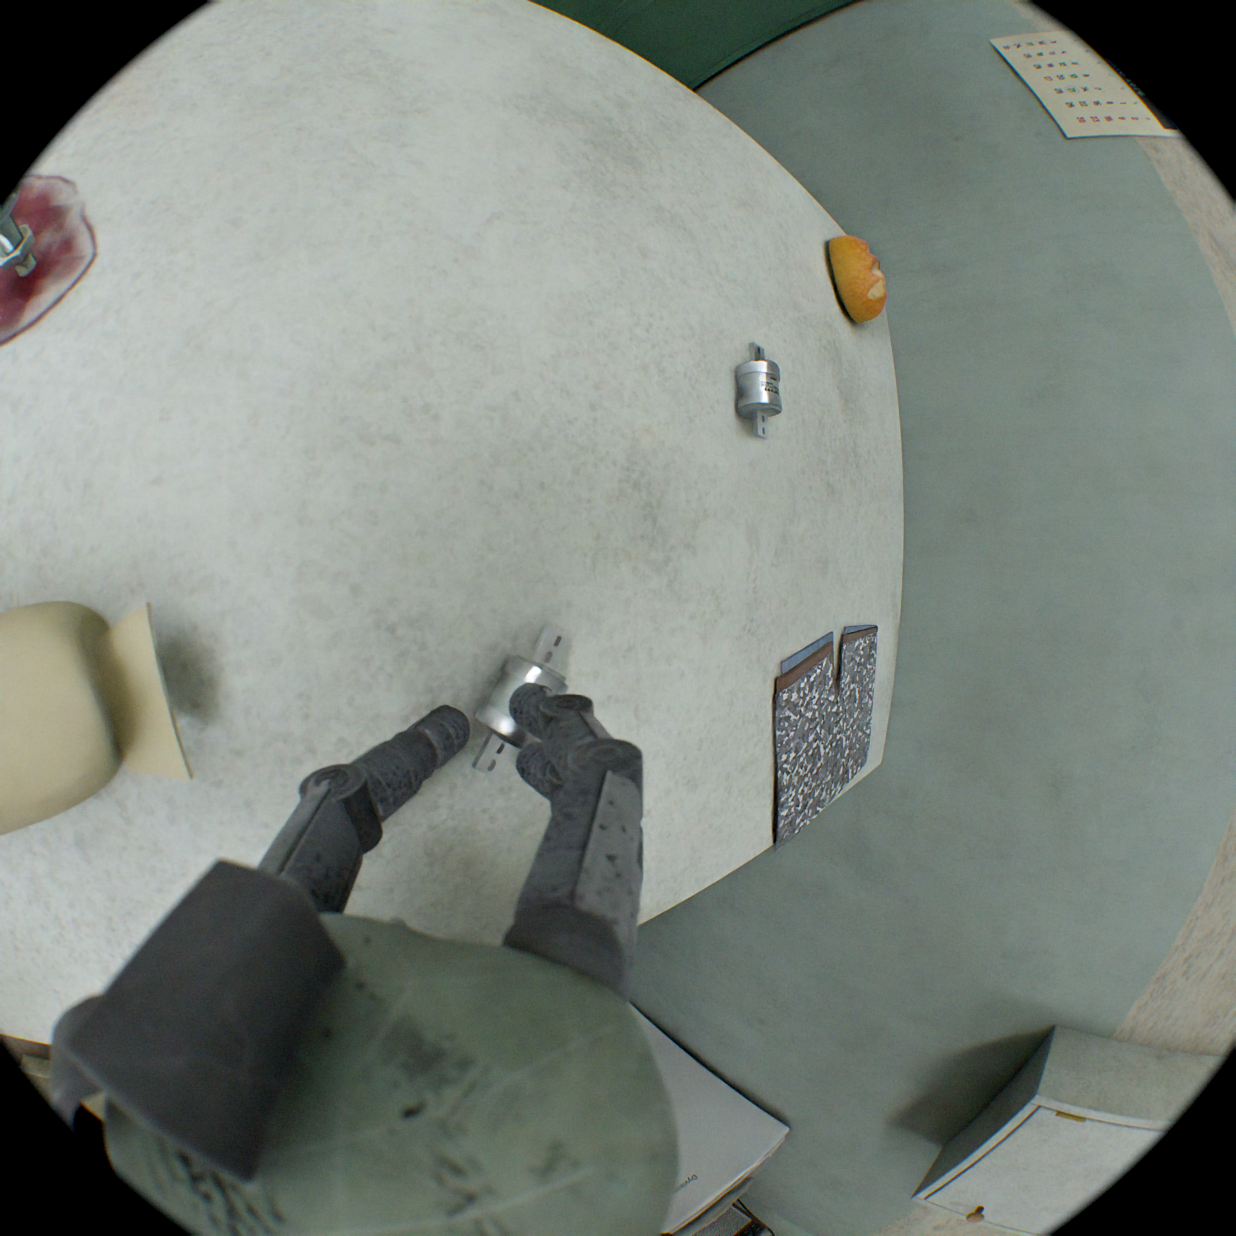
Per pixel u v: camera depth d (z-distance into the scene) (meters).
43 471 0.064
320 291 0.121
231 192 0.081
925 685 0.501
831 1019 0.560
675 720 0.261
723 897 0.776
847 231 0.494
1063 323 0.293
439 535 0.168
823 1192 0.440
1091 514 0.319
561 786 0.130
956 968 0.413
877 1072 0.463
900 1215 0.267
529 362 0.181
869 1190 0.361
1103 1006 0.215
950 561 0.469
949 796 0.466
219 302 0.097
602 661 0.224
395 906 0.164
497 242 0.160
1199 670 0.213
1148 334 0.204
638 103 0.191
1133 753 0.277
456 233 0.148
